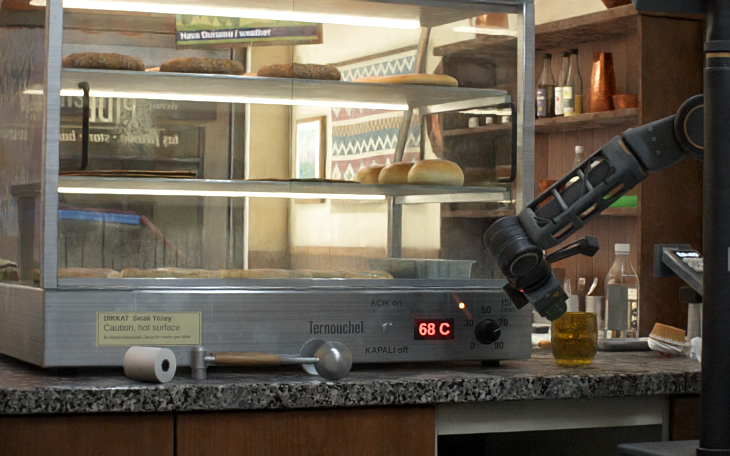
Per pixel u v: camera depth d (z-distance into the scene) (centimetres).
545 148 575.7
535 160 581.9
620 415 259.6
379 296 258.7
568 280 560.2
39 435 220.6
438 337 262.5
